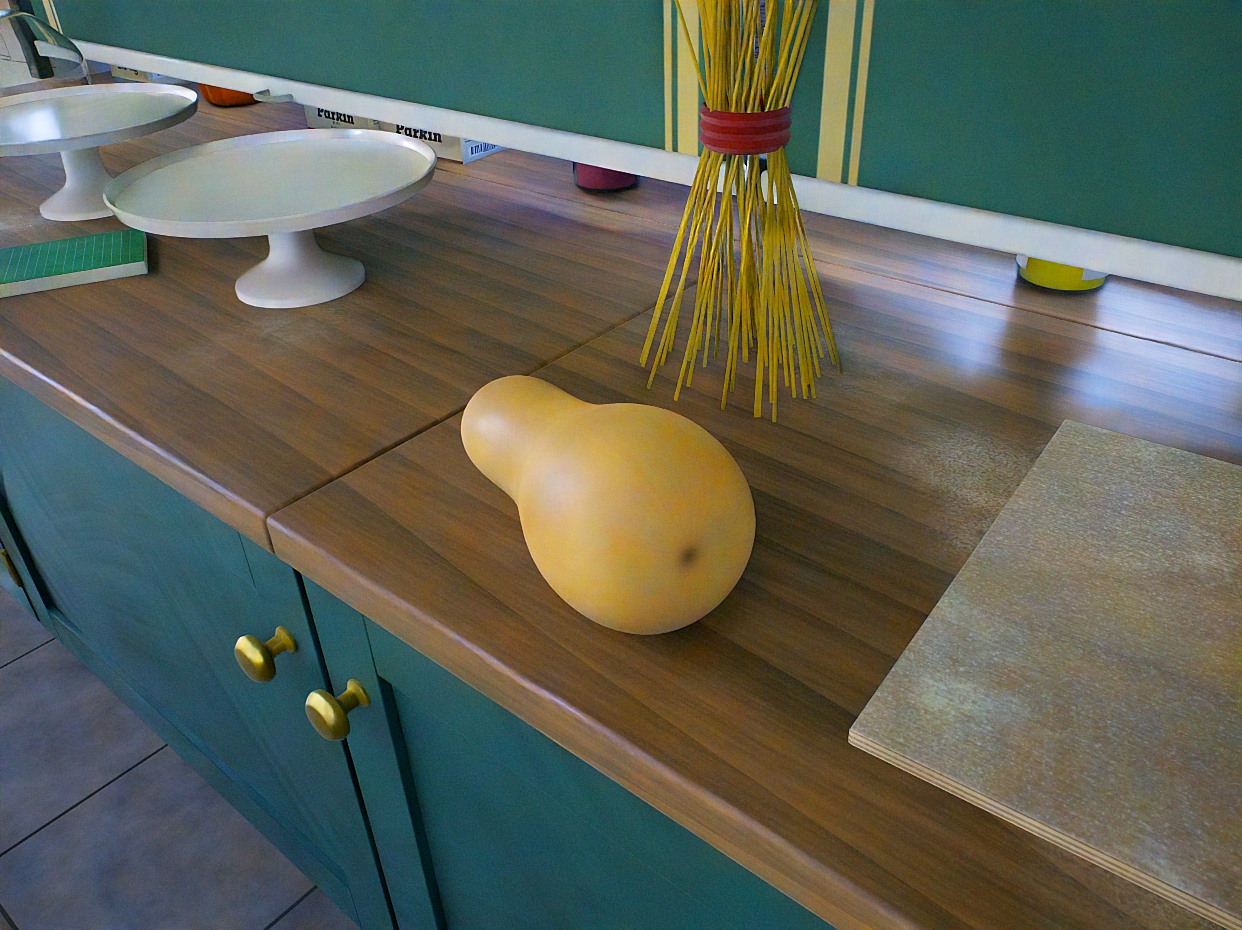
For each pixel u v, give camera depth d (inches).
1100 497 20.62
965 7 26.14
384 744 24.23
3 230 38.93
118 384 27.30
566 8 34.73
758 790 15.06
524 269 33.54
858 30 28.29
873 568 19.45
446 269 33.78
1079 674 16.39
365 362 27.94
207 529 25.72
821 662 17.32
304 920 38.04
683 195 39.76
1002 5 25.54
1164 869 13.32
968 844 14.14
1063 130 25.91
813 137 30.71
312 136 35.39
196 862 40.38
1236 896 12.95
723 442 23.64
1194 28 23.08
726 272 32.70
